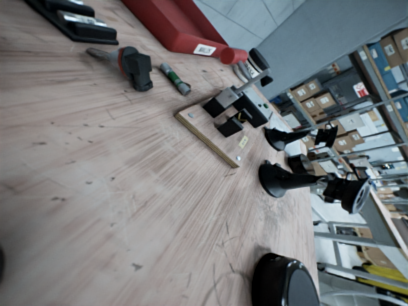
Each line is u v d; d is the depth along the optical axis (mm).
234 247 138
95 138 103
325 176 2682
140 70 123
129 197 100
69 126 96
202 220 129
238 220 156
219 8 529
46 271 66
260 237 167
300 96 1629
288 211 235
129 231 92
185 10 303
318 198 2715
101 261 79
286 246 191
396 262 901
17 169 74
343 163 2017
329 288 1094
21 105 85
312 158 2302
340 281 1106
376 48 1168
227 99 163
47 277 66
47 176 80
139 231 96
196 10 295
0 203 66
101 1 167
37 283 64
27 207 71
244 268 135
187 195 130
